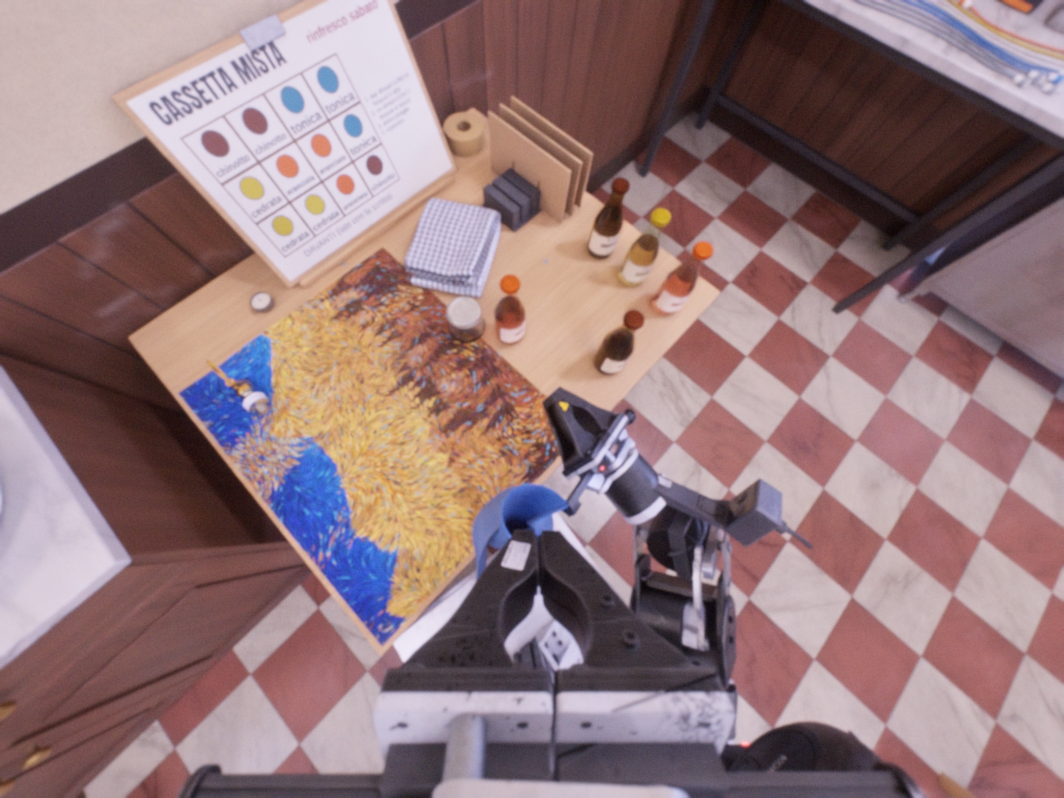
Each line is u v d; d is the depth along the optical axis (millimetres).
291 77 609
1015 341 1487
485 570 144
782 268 1745
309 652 1213
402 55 693
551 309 770
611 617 126
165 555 577
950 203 1529
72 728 739
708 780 91
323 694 1179
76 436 607
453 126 870
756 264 1748
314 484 646
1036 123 972
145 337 724
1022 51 984
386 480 652
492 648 115
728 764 276
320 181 701
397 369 718
